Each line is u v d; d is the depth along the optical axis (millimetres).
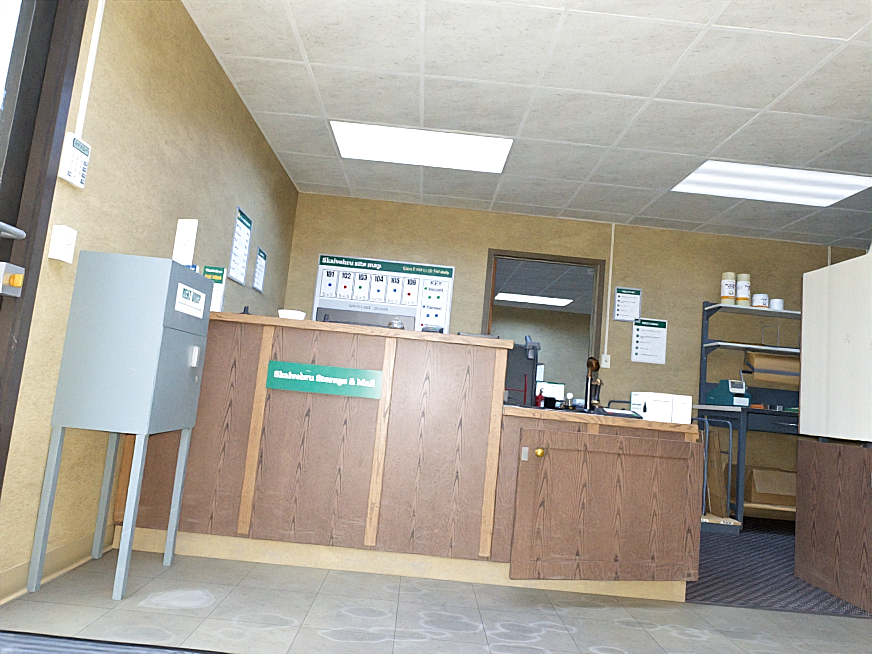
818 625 2312
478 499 2457
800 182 3854
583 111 3217
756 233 4993
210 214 3158
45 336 1884
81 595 1908
